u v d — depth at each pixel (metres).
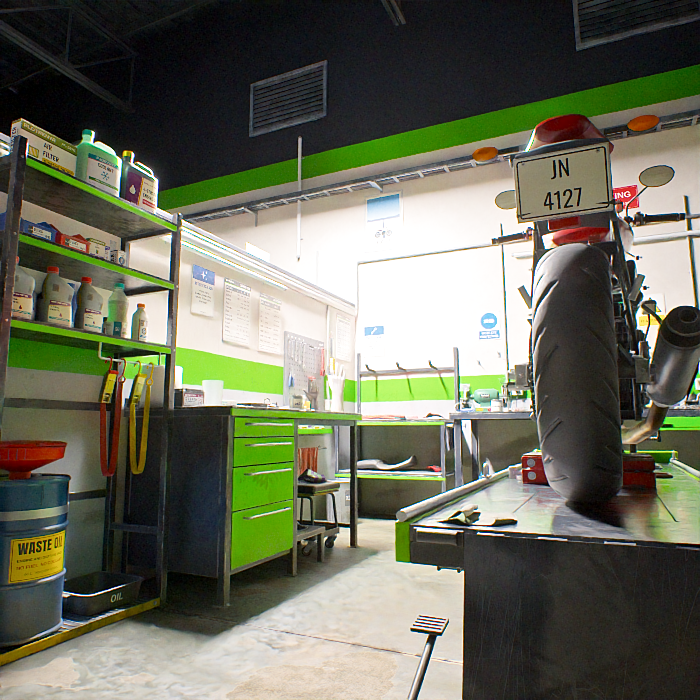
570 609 0.842
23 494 1.921
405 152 5.468
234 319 3.671
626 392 1.820
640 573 0.818
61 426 2.462
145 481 2.682
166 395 2.565
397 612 2.337
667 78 4.518
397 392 5.172
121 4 6.785
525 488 1.613
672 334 1.256
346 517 4.427
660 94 4.525
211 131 6.623
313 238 5.796
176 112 6.925
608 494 1.192
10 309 1.892
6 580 1.863
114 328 2.384
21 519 1.906
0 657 1.777
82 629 2.061
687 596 0.785
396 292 5.310
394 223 5.411
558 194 1.095
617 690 0.786
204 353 3.381
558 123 1.208
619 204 2.345
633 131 1.085
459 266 5.075
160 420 2.691
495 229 4.976
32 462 1.995
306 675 1.733
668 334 1.268
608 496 1.205
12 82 8.038
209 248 3.442
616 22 4.726
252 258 3.911
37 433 2.355
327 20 6.101
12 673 1.725
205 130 6.668
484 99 5.185
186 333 3.246
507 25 5.183
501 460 4.690
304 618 2.264
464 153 5.200
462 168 5.133
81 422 2.558
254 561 2.625
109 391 2.302
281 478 2.883
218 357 3.501
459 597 2.543
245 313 3.788
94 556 2.572
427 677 1.717
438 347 5.059
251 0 6.636
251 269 3.843
